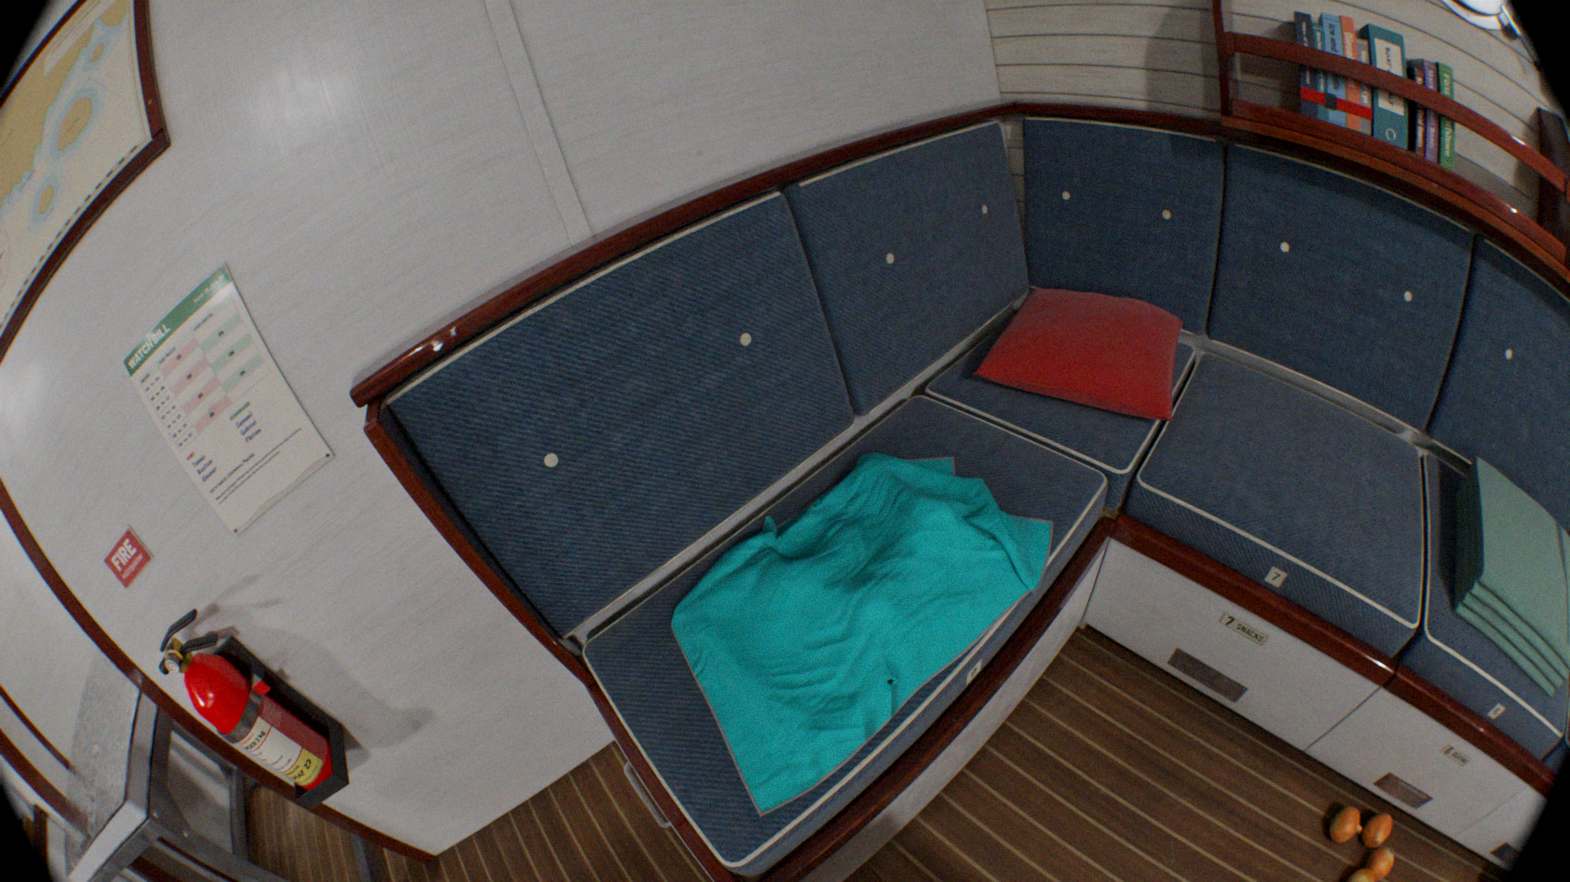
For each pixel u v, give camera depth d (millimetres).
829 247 835
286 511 505
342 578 584
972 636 612
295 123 360
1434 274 375
